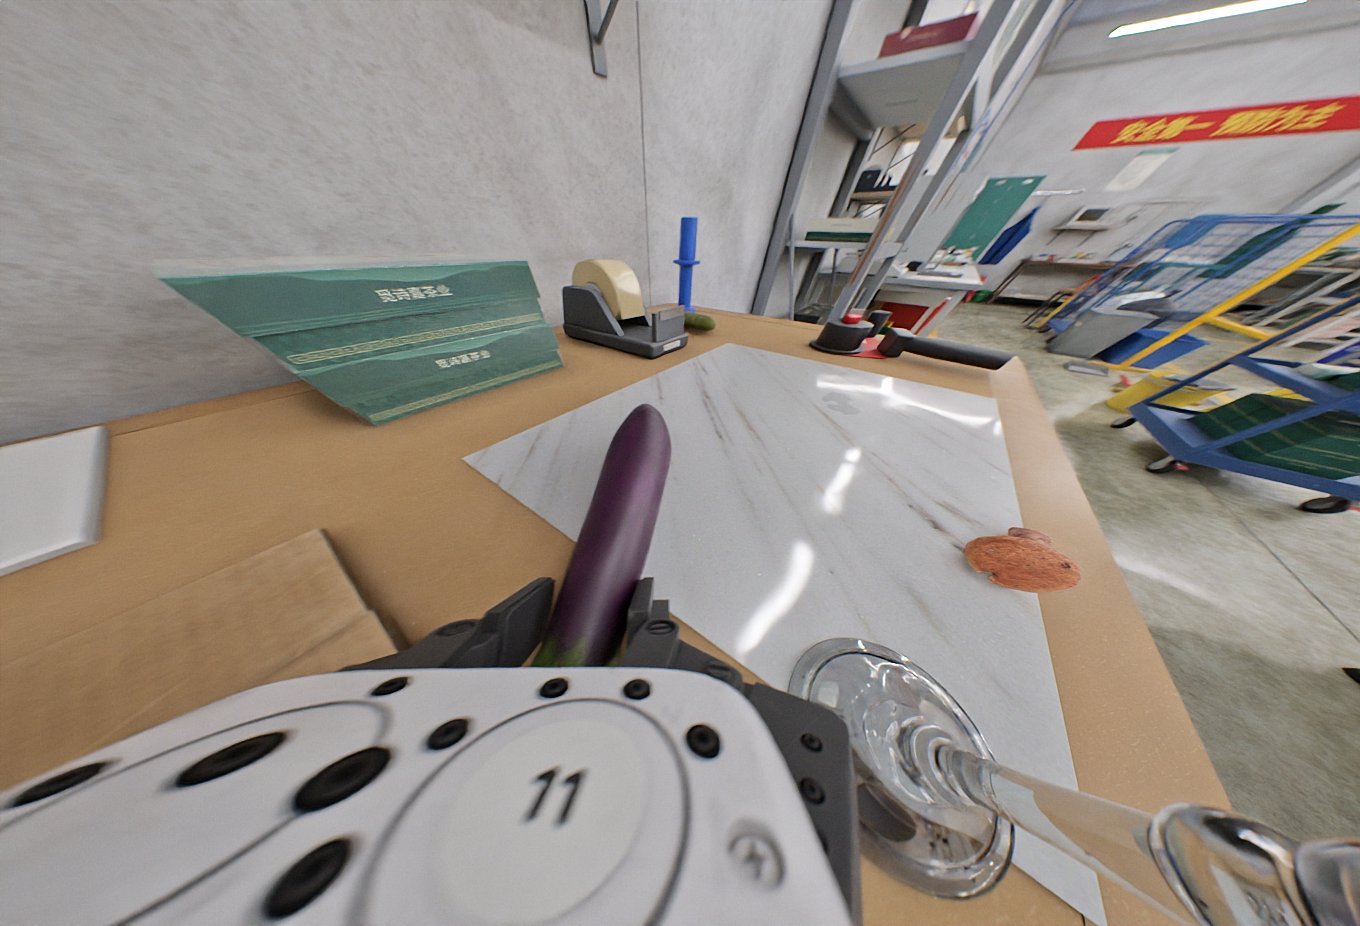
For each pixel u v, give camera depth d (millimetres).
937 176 988
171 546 158
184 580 143
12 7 165
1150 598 821
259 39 218
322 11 229
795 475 215
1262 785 539
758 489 202
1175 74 2997
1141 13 2893
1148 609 796
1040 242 4197
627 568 120
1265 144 2997
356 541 163
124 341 245
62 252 209
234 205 247
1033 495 205
